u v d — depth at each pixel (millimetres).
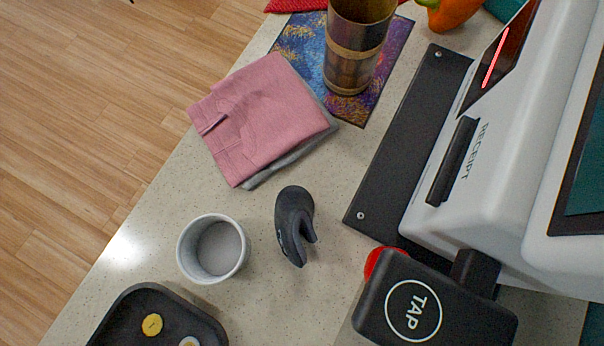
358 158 389
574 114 164
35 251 1272
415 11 456
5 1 1686
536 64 202
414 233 297
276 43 443
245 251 314
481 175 196
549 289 233
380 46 322
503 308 218
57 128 1442
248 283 347
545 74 193
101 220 1304
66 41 1593
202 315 322
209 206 375
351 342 327
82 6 1661
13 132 1441
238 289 346
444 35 442
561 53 196
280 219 323
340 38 307
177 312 334
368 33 290
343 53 324
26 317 1196
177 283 349
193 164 392
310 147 391
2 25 1636
